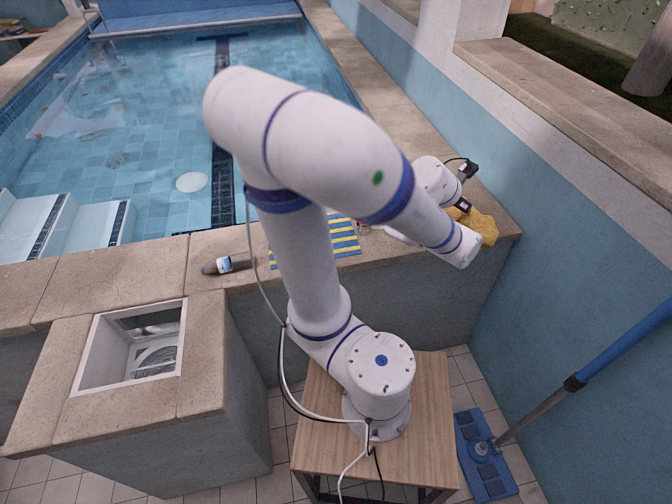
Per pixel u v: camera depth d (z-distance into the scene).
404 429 0.926
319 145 0.354
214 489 1.442
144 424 0.818
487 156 1.361
